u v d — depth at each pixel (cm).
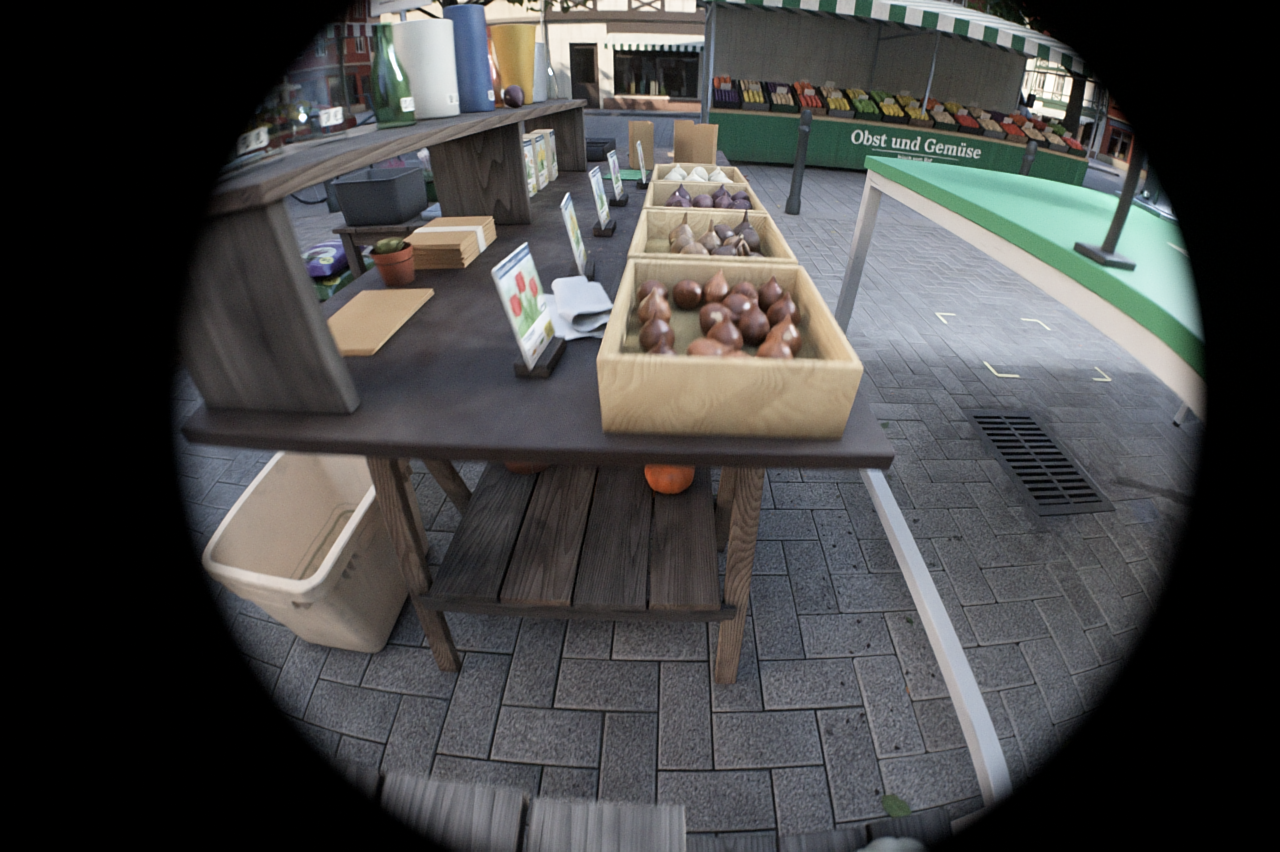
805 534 125.9
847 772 78.4
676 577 84.0
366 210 179.7
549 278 74.5
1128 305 43.7
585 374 51.4
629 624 102.9
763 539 124.5
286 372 40.4
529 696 88.3
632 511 96.3
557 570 84.0
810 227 391.9
